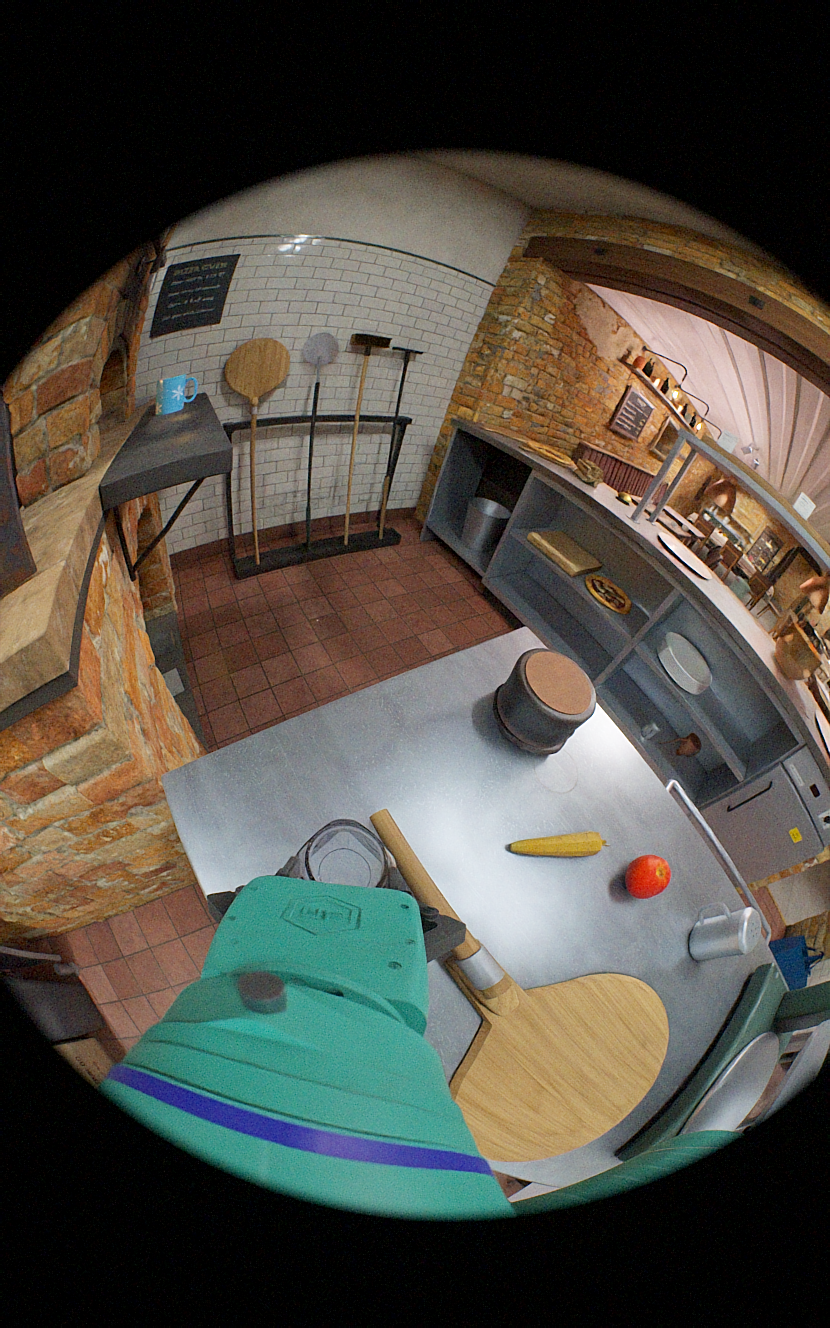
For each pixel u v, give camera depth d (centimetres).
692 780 154.9
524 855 36.9
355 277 76.3
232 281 45.0
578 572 161.3
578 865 37.7
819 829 79.5
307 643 156.9
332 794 35.1
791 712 88.8
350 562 202.6
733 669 135.8
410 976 9.9
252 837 29.3
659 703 178.0
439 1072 5.2
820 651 399.4
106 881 43.9
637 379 232.1
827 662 346.7
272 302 69.6
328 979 7.8
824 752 79.5
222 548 174.5
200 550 163.9
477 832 37.3
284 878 16.4
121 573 45.2
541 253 71.8
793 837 90.9
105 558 33.7
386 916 14.4
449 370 160.1
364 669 158.0
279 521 188.8
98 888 43.0
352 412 155.8
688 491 577.5
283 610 164.6
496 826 38.3
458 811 38.2
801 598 693.8
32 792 18.8
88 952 41.2
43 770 19.7
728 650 135.4
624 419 276.7
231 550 172.2
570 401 231.0
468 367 159.0
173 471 34.9
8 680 11.2
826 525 295.6
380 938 12.2
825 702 198.3
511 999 24.4
